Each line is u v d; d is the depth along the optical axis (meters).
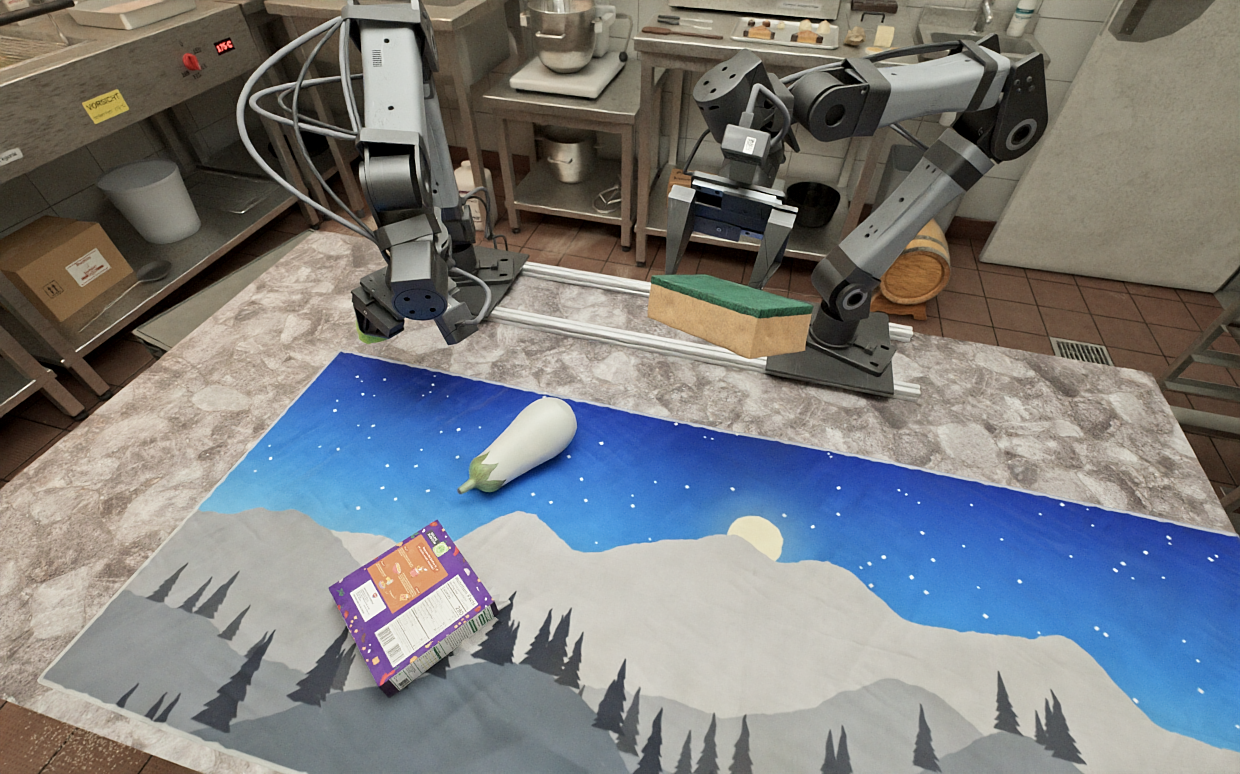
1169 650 0.614
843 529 0.710
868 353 0.880
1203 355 1.598
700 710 0.568
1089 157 2.162
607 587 0.654
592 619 0.629
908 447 0.802
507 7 2.531
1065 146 2.155
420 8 0.662
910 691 0.583
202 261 2.146
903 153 2.443
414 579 0.619
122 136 2.402
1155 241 2.318
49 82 1.573
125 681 0.579
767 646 0.611
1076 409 0.857
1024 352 0.943
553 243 2.620
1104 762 0.542
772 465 0.777
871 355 0.880
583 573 0.666
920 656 0.606
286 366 0.897
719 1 2.019
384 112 0.617
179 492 0.735
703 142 2.717
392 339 0.945
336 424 0.816
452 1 2.446
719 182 0.595
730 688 0.582
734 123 0.588
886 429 0.824
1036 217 2.360
